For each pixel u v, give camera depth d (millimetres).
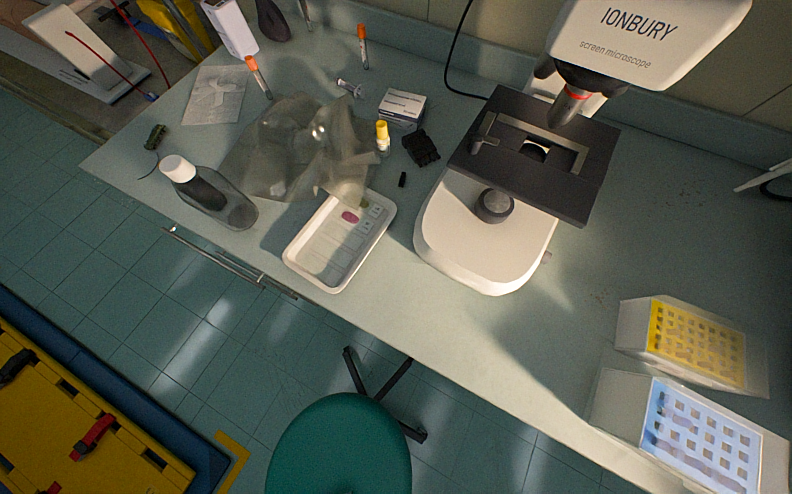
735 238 381
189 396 1107
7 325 1156
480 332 337
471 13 442
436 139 456
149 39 762
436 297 354
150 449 1015
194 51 680
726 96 379
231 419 1074
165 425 1043
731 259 369
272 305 1246
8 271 1325
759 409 302
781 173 277
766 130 380
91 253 1356
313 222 383
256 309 1239
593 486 980
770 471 281
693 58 110
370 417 542
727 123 394
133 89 685
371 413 546
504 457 1016
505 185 213
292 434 533
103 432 997
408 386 1111
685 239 381
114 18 796
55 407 1032
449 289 358
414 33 502
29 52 726
